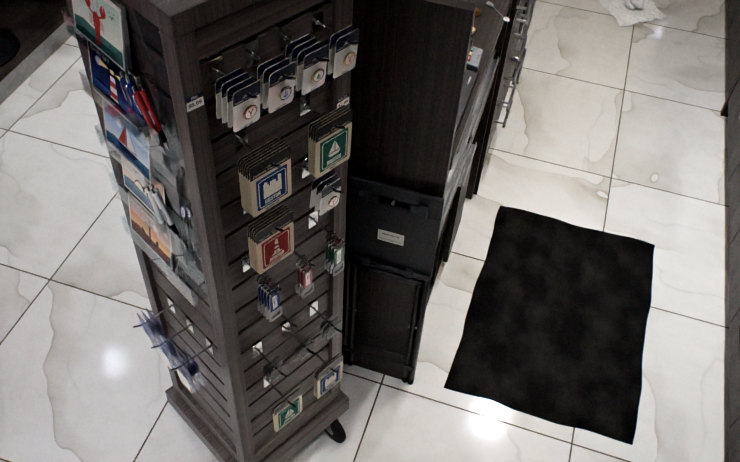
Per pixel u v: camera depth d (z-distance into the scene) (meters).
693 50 3.759
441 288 2.710
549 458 2.290
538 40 3.772
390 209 1.871
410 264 1.996
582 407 2.405
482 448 2.304
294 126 1.346
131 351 2.492
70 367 2.444
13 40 3.396
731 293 2.591
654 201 3.041
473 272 2.764
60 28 3.567
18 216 2.872
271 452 2.072
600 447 2.320
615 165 3.176
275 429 1.829
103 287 2.662
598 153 3.223
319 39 1.263
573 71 3.608
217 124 1.202
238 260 1.455
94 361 2.462
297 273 1.513
